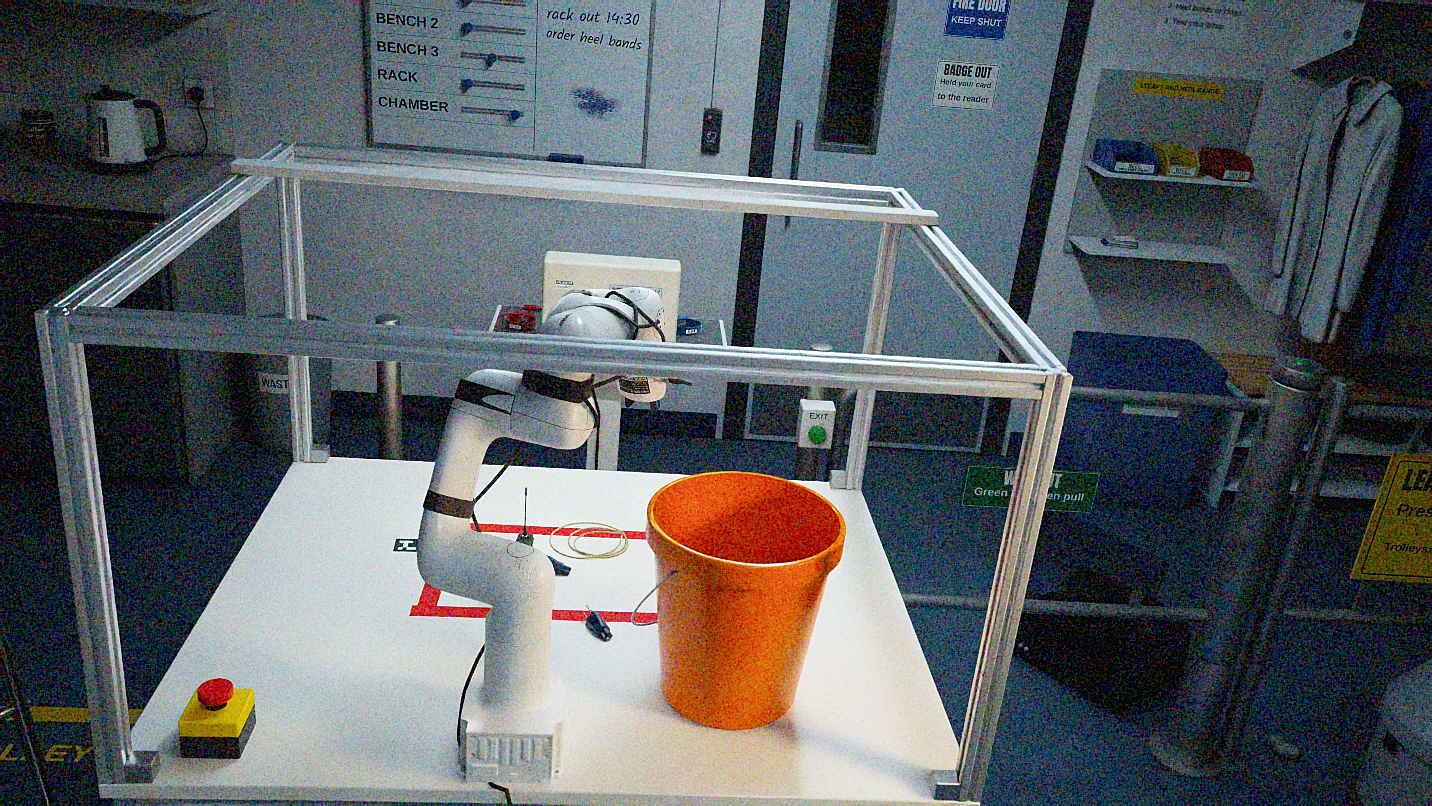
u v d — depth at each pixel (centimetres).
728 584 146.0
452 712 157.9
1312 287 392.1
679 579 150.7
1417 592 382.8
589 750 153.4
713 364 125.9
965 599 273.3
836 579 197.8
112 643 135.8
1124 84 397.5
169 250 146.0
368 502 207.6
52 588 317.9
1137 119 402.3
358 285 412.1
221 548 342.7
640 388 167.3
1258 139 408.7
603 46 383.6
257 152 392.8
